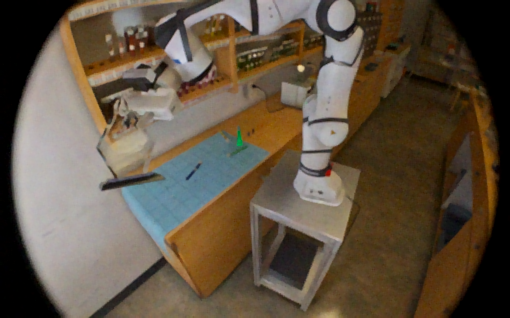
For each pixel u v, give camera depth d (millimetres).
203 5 477
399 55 3305
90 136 872
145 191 984
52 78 669
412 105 3762
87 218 997
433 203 1998
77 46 683
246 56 1273
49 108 702
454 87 4444
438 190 2128
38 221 799
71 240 962
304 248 1443
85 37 691
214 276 1281
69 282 1017
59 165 809
